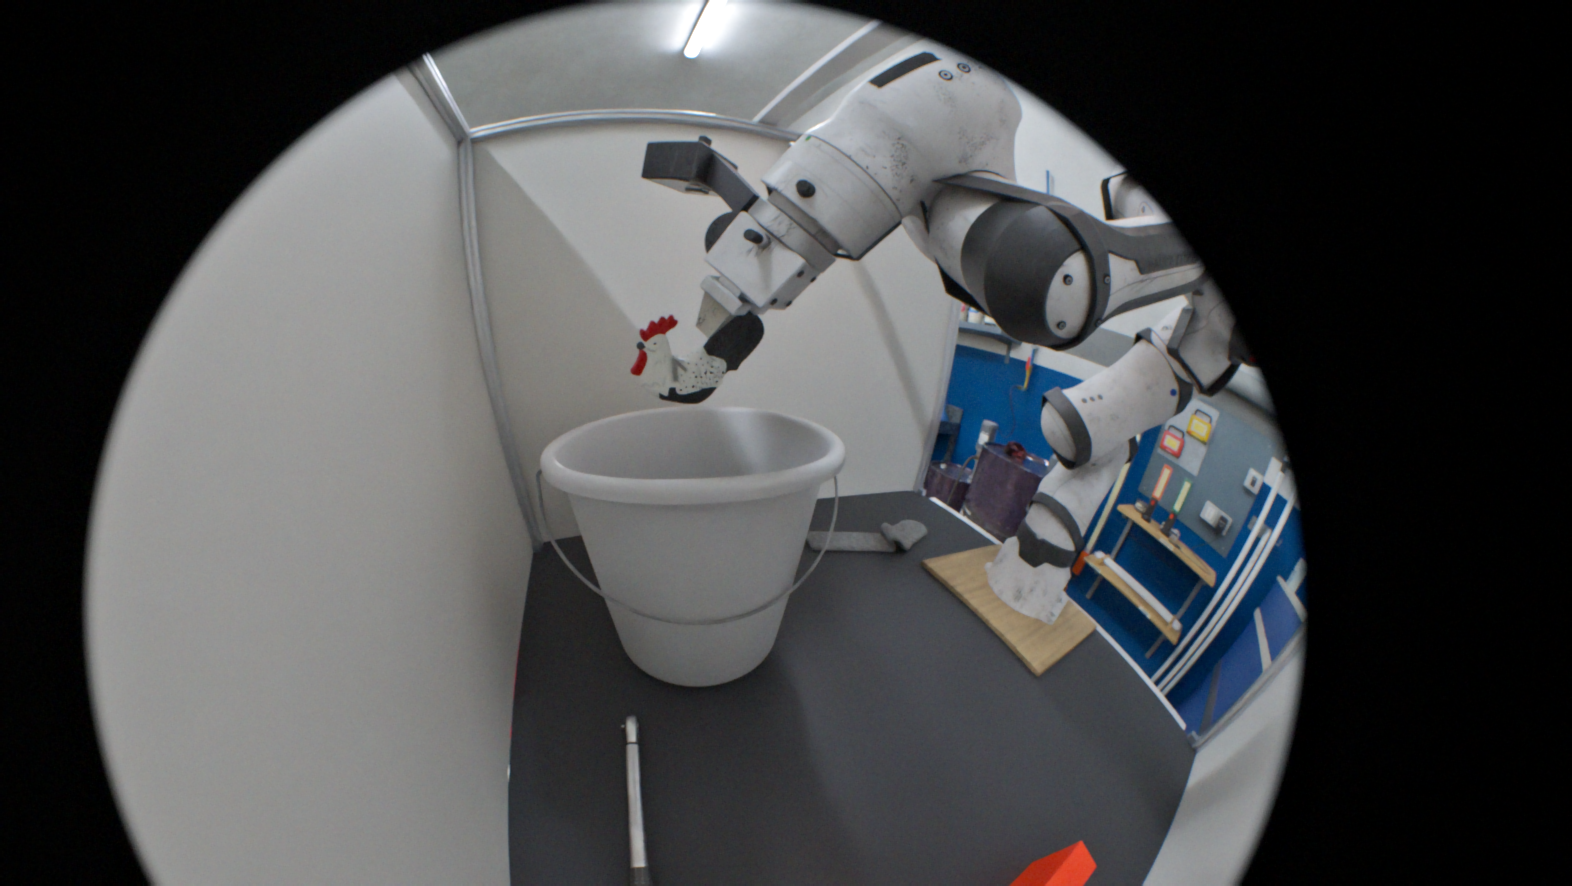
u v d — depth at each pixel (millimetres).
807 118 1342
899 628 488
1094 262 51
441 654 265
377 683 172
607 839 291
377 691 171
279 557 103
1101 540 1078
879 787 315
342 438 151
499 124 173
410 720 198
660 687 429
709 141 127
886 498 850
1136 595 850
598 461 397
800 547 330
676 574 285
